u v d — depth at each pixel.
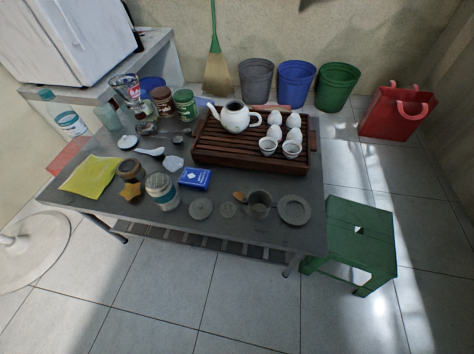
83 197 0.606
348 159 1.255
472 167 1.008
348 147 1.317
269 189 0.600
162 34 1.439
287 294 0.828
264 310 0.798
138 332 0.769
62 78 0.932
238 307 0.807
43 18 0.733
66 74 0.910
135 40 1.175
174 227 0.550
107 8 0.967
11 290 0.859
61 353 0.740
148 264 0.918
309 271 0.829
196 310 0.806
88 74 0.916
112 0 0.988
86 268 0.917
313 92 1.722
